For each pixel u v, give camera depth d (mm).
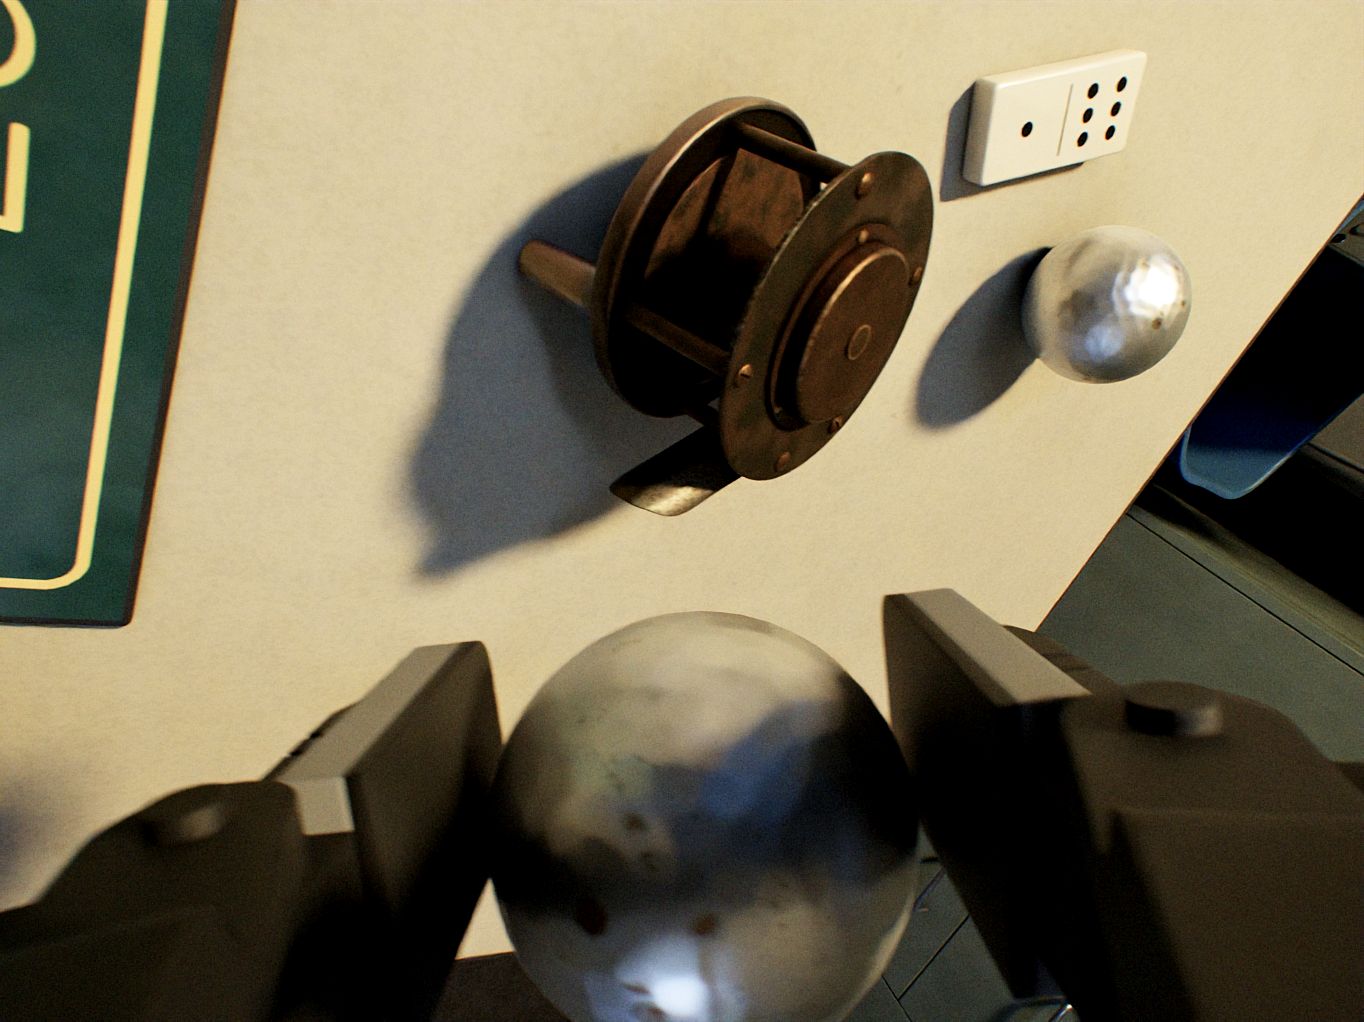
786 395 173
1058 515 335
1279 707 1162
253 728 230
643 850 70
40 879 228
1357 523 1623
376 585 221
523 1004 1851
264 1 148
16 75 138
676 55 181
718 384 217
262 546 202
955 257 243
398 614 229
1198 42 238
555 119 178
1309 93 267
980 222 240
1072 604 1410
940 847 81
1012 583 348
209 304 170
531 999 1854
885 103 208
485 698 94
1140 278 227
